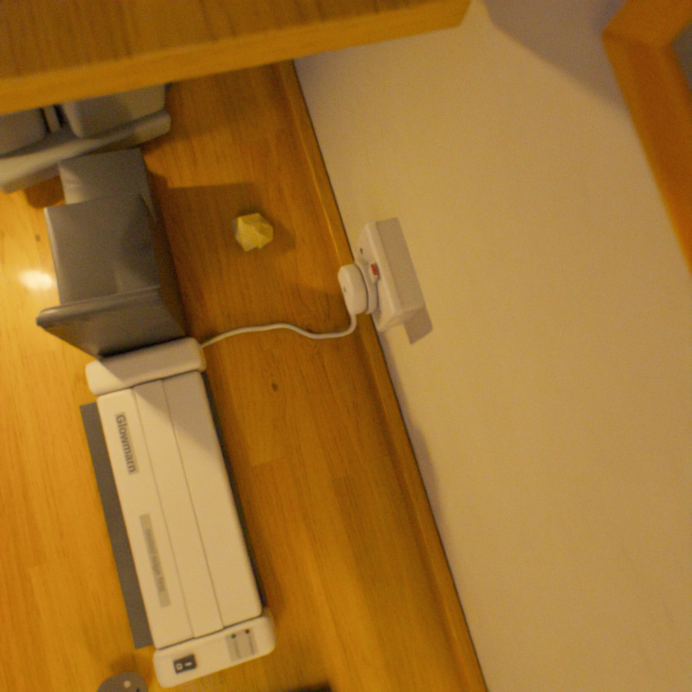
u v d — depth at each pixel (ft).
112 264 1.859
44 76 0.822
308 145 2.536
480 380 1.464
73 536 2.353
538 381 1.163
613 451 0.971
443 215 1.406
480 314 1.352
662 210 0.722
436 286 1.590
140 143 2.655
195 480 2.239
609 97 0.757
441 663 2.436
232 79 2.758
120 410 2.252
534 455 1.275
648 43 0.600
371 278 1.776
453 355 1.608
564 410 1.093
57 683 2.261
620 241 0.813
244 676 2.341
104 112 2.320
